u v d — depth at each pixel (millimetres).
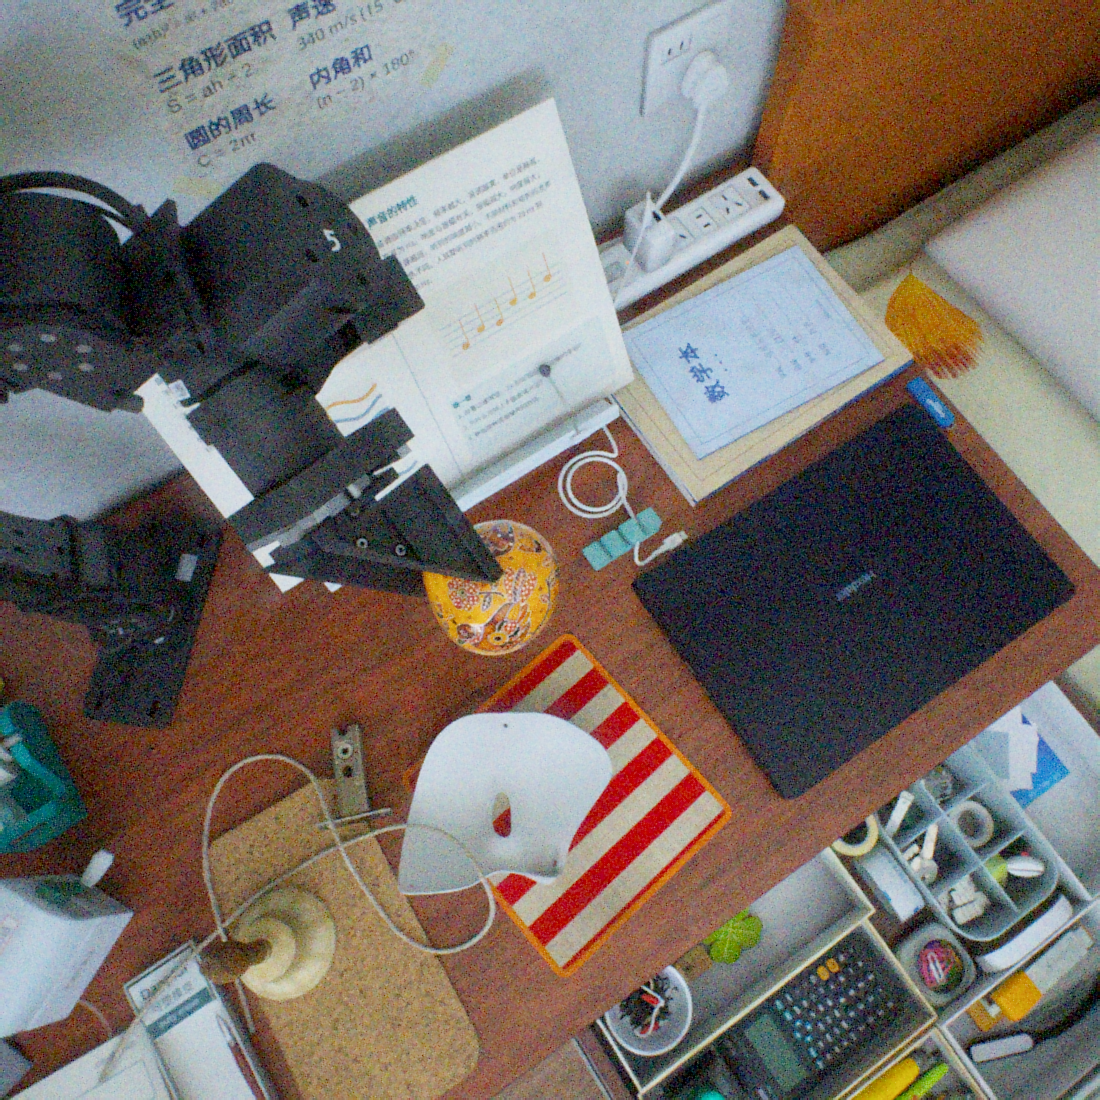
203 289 410
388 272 484
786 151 935
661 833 755
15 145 524
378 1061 702
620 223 971
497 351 760
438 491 478
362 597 822
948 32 926
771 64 891
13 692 796
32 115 516
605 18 711
